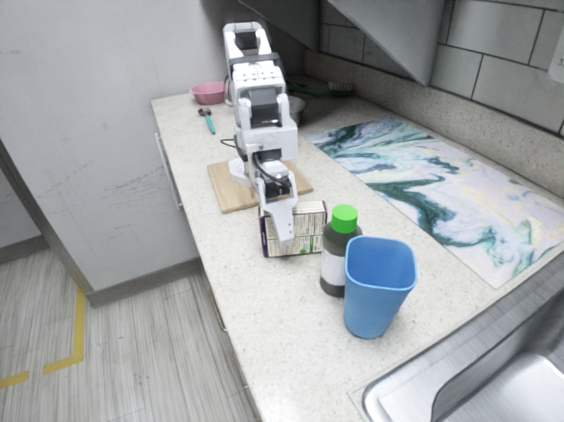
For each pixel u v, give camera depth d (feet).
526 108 1.695
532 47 1.538
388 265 1.005
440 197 1.655
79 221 3.794
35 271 5.272
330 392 0.889
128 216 4.086
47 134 3.066
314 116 2.706
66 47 2.710
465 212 1.542
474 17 1.790
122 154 3.589
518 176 1.831
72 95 2.982
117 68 3.045
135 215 4.127
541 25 1.443
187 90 3.517
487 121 1.939
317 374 0.936
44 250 5.733
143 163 3.775
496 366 1.259
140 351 4.054
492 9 1.663
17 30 2.420
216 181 1.820
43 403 3.403
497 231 1.415
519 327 1.012
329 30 3.281
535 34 1.493
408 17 1.898
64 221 3.696
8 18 2.329
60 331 4.275
